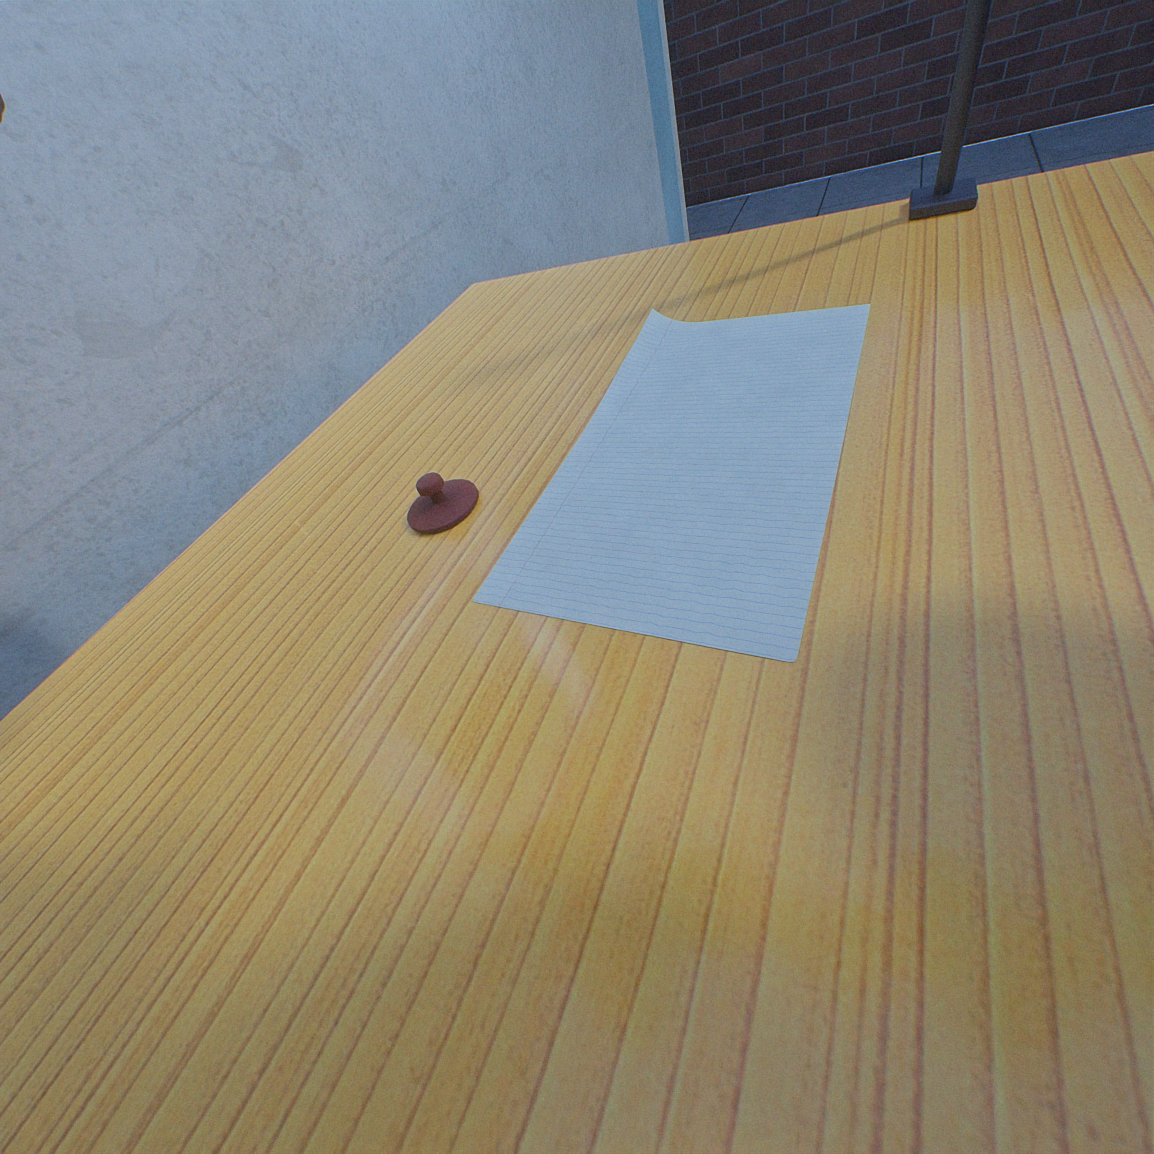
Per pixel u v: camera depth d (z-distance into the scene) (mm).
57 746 379
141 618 463
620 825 231
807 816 213
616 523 365
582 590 332
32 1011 252
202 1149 197
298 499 529
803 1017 174
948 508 294
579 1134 171
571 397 507
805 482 339
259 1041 216
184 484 604
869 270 505
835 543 300
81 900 286
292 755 311
